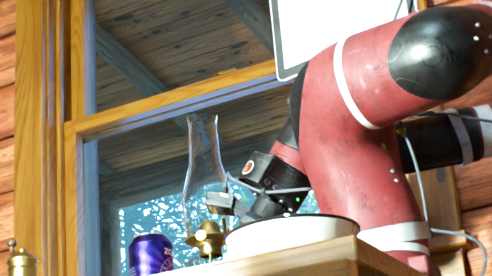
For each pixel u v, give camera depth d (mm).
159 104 2501
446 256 1971
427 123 1709
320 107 1427
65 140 2611
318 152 1457
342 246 1017
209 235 1672
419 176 1467
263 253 1068
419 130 1704
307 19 1618
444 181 2016
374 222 1410
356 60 1386
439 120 1708
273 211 1561
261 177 1543
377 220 1411
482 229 1980
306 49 1604
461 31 1328
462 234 1434
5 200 2593
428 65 1324
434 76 1328
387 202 1424
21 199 2530
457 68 1323
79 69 2715
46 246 2467
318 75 1425
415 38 1333
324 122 1433
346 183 1440
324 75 1416
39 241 2463
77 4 2790
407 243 1404
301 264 1033
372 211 1418
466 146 1690
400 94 1362
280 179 1556
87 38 2762
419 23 1342
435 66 1322
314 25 1606
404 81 1347
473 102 2059
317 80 1425
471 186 2016
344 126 1424
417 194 2036
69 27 2777
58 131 2604
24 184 2540
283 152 1574
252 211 1566
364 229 1411
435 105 1381
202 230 1654
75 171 2567
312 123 1448
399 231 1404
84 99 2679
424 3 2156
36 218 2489
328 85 1410
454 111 1706
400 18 1384
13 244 1675
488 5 1447
